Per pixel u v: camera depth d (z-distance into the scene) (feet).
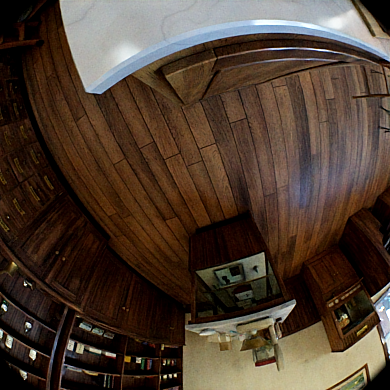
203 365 4.681
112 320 3.369
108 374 1.775
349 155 3.338
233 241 3.624
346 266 4.689
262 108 2.853
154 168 3.572
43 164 2.692
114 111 2.770
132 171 3.583
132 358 3.271
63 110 2.510
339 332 2.500
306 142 3.233
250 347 1.550
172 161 3.498
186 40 0.271
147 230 4.658
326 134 3.061
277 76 1.508
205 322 2.179
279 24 0.204
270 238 5.101
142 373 2.988
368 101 2.159
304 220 4.735
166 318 6.056
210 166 3.595
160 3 0.170
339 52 0.317
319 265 5.723
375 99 1.996
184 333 6.666
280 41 0.379
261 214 4.452
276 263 6.153
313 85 2.390
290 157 3.474
